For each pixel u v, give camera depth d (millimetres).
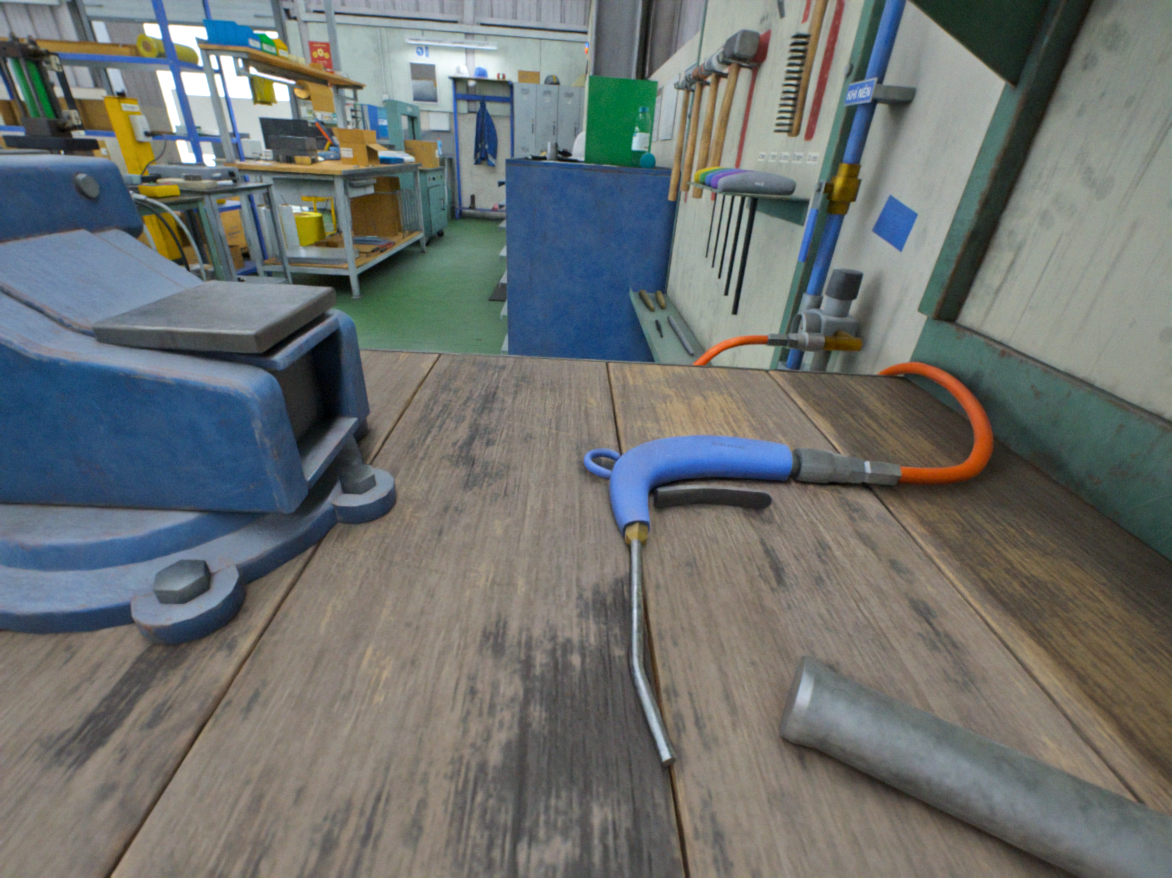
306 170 3217
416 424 387
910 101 599
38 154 261
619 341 2003
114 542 216
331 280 4069
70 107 2140
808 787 178
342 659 210
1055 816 150
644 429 404
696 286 1434
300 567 254
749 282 1018
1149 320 321
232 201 3711
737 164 1120
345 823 160
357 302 3579
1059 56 382
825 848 162
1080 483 354
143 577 219
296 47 6822
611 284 1889
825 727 174
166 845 151
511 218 1765
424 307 3573
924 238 567
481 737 186
